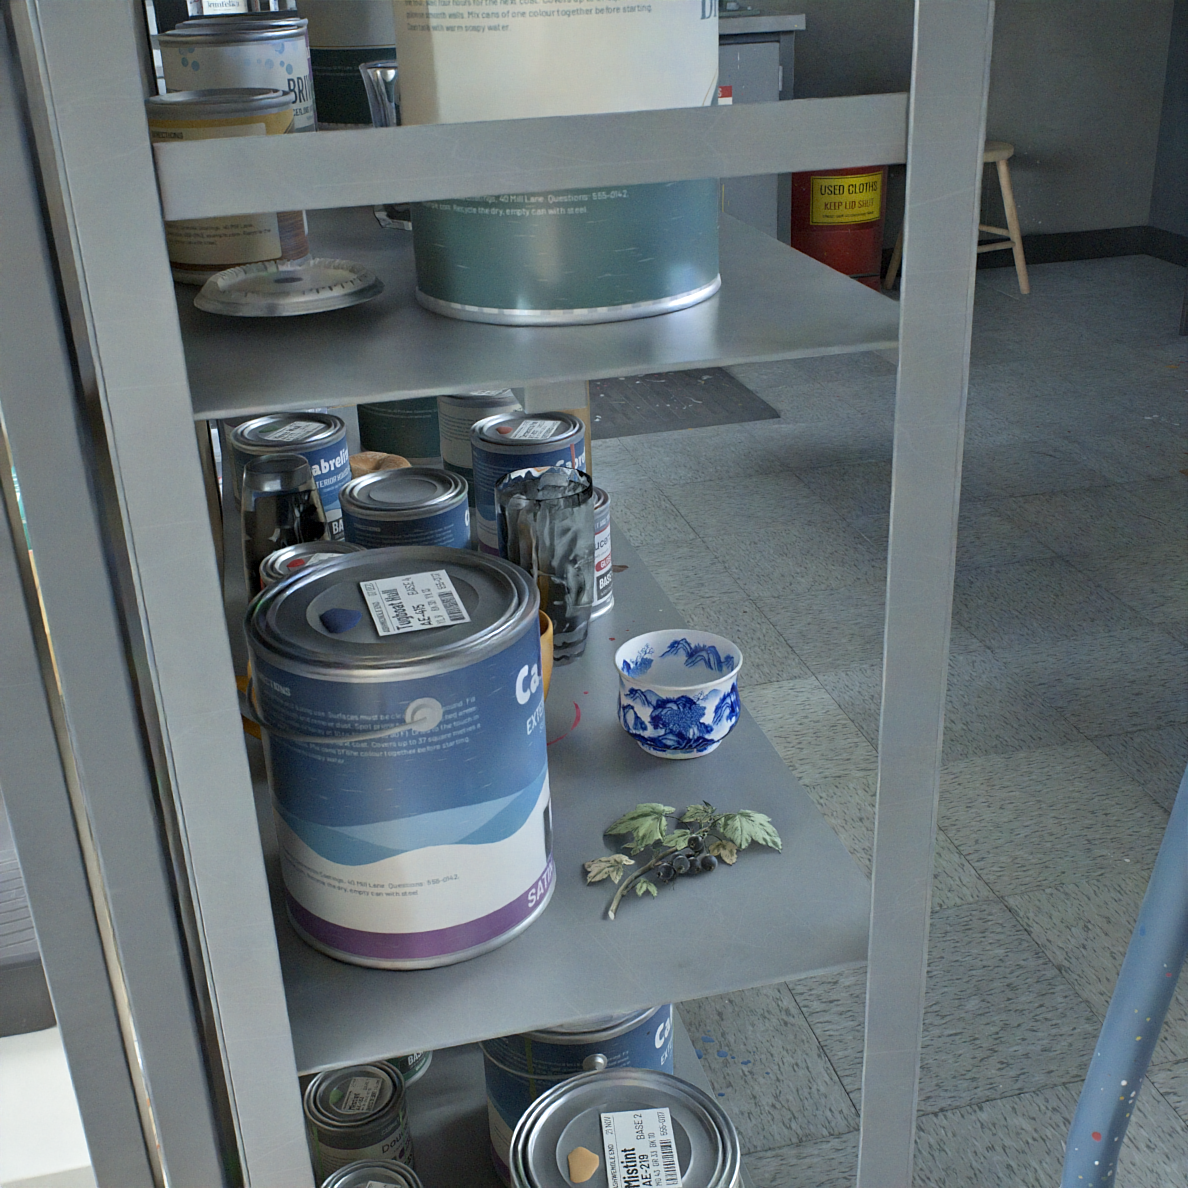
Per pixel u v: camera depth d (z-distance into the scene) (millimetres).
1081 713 2185
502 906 842
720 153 624
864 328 700
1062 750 2091
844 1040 1566
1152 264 4916
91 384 679
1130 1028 684
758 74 3875
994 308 4448
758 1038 1574
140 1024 723
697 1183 1025
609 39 675
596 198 703
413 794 787
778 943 843
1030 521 2882
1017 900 1777
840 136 633
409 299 792
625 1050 1182
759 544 2827
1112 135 4866
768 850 928
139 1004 719
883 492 3058
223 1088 861
